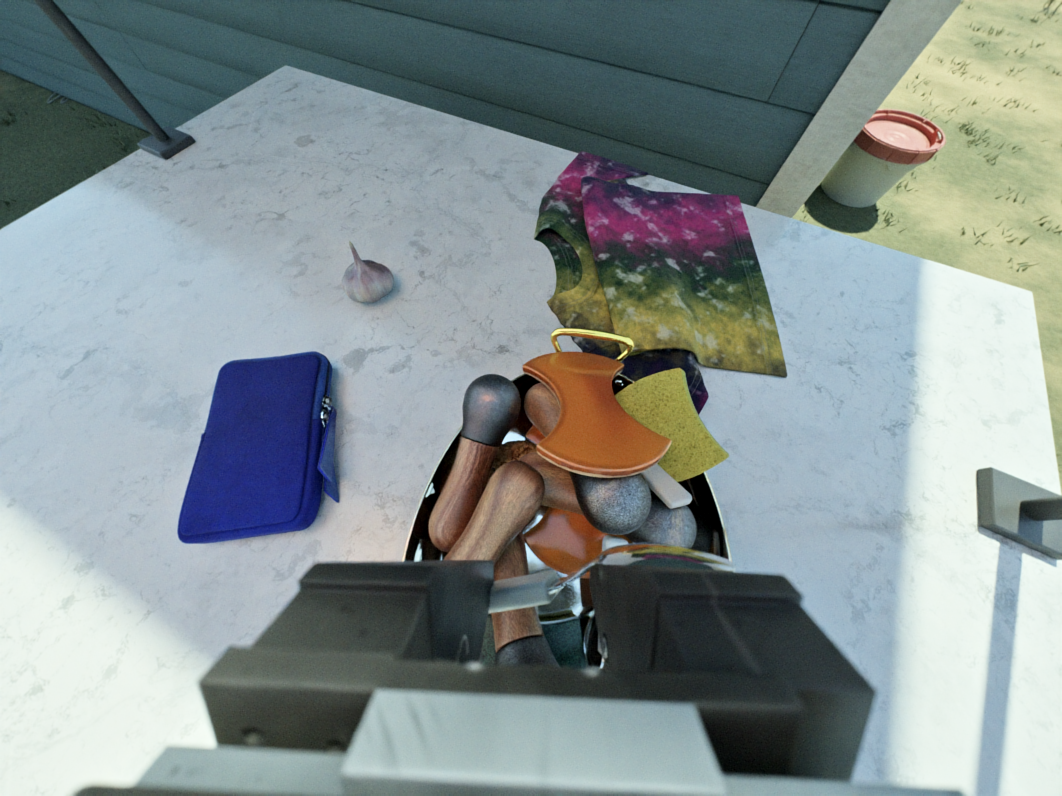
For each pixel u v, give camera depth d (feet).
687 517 0.840
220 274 1.471
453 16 2.429
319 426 1.079
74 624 0.917
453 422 1.166
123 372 1.260
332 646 0.175
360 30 2.850
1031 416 1.162
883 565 0.967
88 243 1.560
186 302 1.404
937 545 0.989
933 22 1.512
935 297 1.392
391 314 1.370
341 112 2.037
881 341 1.299
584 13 2.084
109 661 0.881
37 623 0.918
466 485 0.890
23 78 7.188
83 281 1.458
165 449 1.130
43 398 1.215
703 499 0.958
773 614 0.191
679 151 2.409
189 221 1.621
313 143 1.897
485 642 0.813
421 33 2.640
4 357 1.292
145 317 1.371
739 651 0.170
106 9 4.191
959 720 0.820
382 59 2.949
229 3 3.259
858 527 1.012
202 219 1.627
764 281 1.417
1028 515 0.981
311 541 1.004
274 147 1.883
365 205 1.663
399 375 1.247
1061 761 0.787
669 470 0.915
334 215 1.633
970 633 0.896
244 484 0.978
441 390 1.219
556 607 0.923
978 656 0.875
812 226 1.580
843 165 5.080
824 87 1.843
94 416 1.183
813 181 2.157
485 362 1.269
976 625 0.904
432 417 1.174
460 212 1.636
